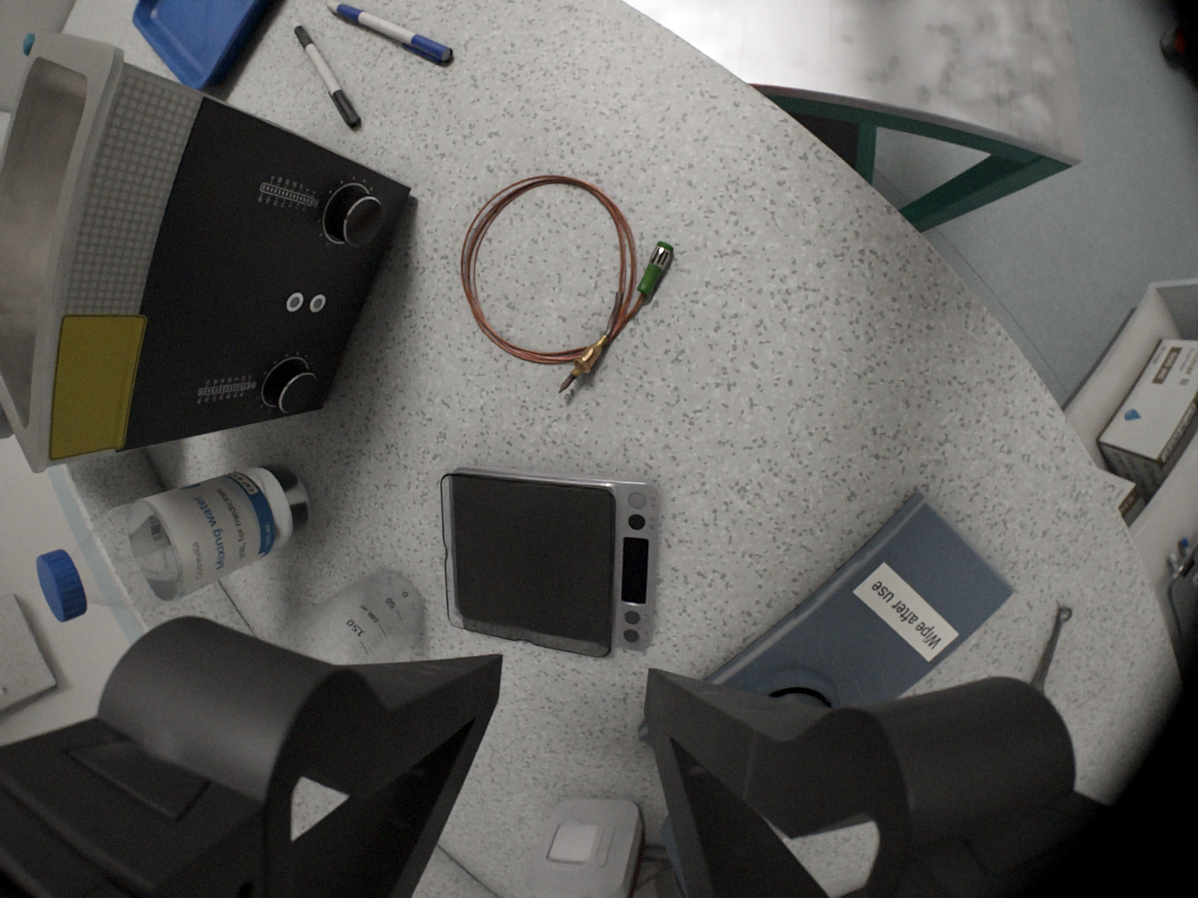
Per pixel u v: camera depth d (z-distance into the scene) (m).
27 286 0.206
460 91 0.278
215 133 0.161
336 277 0.268
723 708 0.053
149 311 0.173
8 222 0.182
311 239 0.236
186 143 0.154
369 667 0.062
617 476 0.253
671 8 0.353
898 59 0.285
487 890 0.306
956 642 0.171
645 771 0.252
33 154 0.178
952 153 0.798
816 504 0.213
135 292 0.165
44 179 0.190
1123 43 0.521
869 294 0.200
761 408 0.223
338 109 0.311
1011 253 0.758
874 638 0.190
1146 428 0.464
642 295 0.238
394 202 0.278
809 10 0.309
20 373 0.179
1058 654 0.150
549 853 0.229
